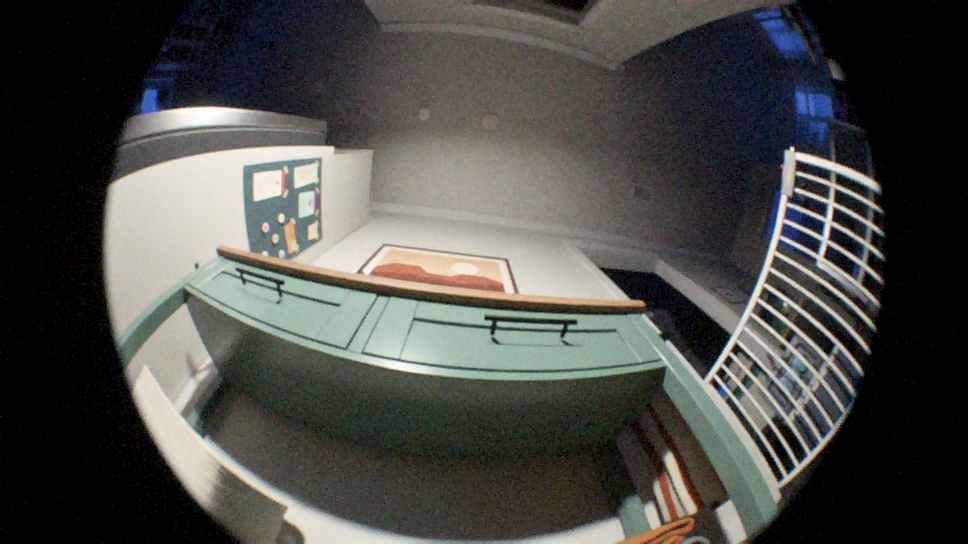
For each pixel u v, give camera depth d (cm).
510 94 222.9
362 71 197.2
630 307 51.5
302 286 40.2
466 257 163.2
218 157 40.4
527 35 192.1
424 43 194.1
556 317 47.6
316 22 156.8
